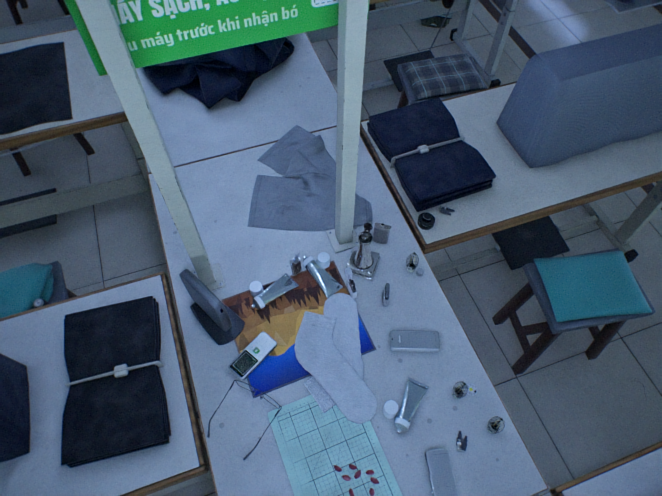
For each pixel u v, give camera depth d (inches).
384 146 64.26
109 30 29.47
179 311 53.59
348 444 46.47
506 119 66.34
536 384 79.72
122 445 44.73
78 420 45.85
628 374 80.72
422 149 63.42
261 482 44.80
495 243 93.84
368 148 67.34
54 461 45.58
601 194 62.94
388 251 57.83
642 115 64.45
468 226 59.79
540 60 57.48
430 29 128.36
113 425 45.63
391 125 65.08
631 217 86.90
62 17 106.26
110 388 47.68
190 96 71.33
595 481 45.09
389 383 49.65
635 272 90.78
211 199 61.60
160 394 47.48
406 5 109.87
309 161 63.76
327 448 46.27
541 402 78.21
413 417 47.17
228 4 32.37
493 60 111.76
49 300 67.20
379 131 64.51
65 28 108.05
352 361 50.50
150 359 49.44
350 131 43.38
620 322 71.04
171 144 66.39
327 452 46.08
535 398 78.53
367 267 55.27
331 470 45.27
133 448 45.33
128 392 47.35
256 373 50.01
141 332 50.46
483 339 83.69
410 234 59.11
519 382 79.92
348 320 52.84
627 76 57.95
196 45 33.88
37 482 44.64
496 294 88.17
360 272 55.46
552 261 69.64
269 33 35.04
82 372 48.63
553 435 75.60
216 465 45.52
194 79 71.20
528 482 44.99
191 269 56.34
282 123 68.64
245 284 55.39
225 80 67.75
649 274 90.59
